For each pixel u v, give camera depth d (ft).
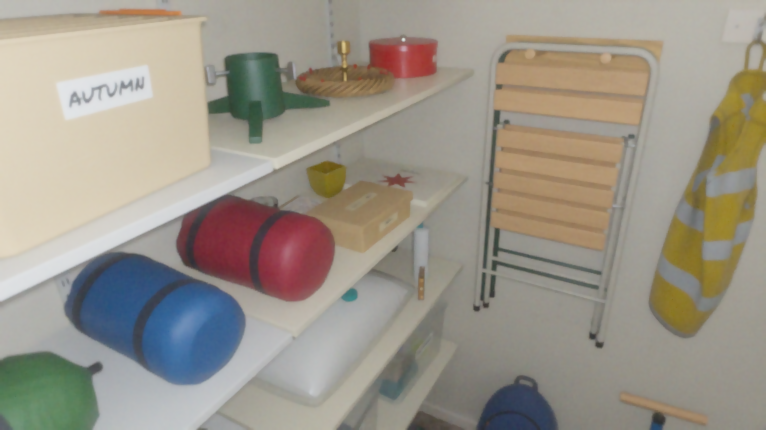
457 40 5.031
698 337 4.964
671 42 4.160
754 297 4.579
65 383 2.202
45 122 1.739
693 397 5.222
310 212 4.099
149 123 2.140
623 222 4.431
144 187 2.188
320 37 4.942
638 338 5.275
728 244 4.046
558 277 5.242
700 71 4.138
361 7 5.408
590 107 4.183
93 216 1.989
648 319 5.145
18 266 1.698
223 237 3.337
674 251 4.480
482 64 4.998
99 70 1.880
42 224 1.807
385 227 4.183
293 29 4.579
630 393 5.563
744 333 4.738
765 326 4.625
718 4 3.918
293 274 3.186
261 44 4.267
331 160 5.524
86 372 2.409
